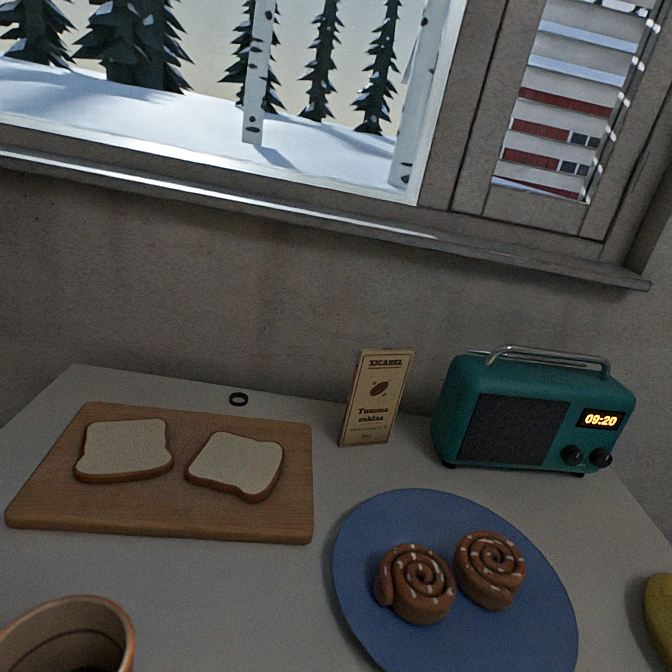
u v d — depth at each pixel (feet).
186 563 1.469
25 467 1.684
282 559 1.549
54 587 1.324
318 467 1.987
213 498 1.657
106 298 2.294
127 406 2.021
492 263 2.260
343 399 2.586
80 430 1.833
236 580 1.450
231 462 1.785
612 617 1.598
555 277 2.299
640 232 2.361
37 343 2.392
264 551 1.563
